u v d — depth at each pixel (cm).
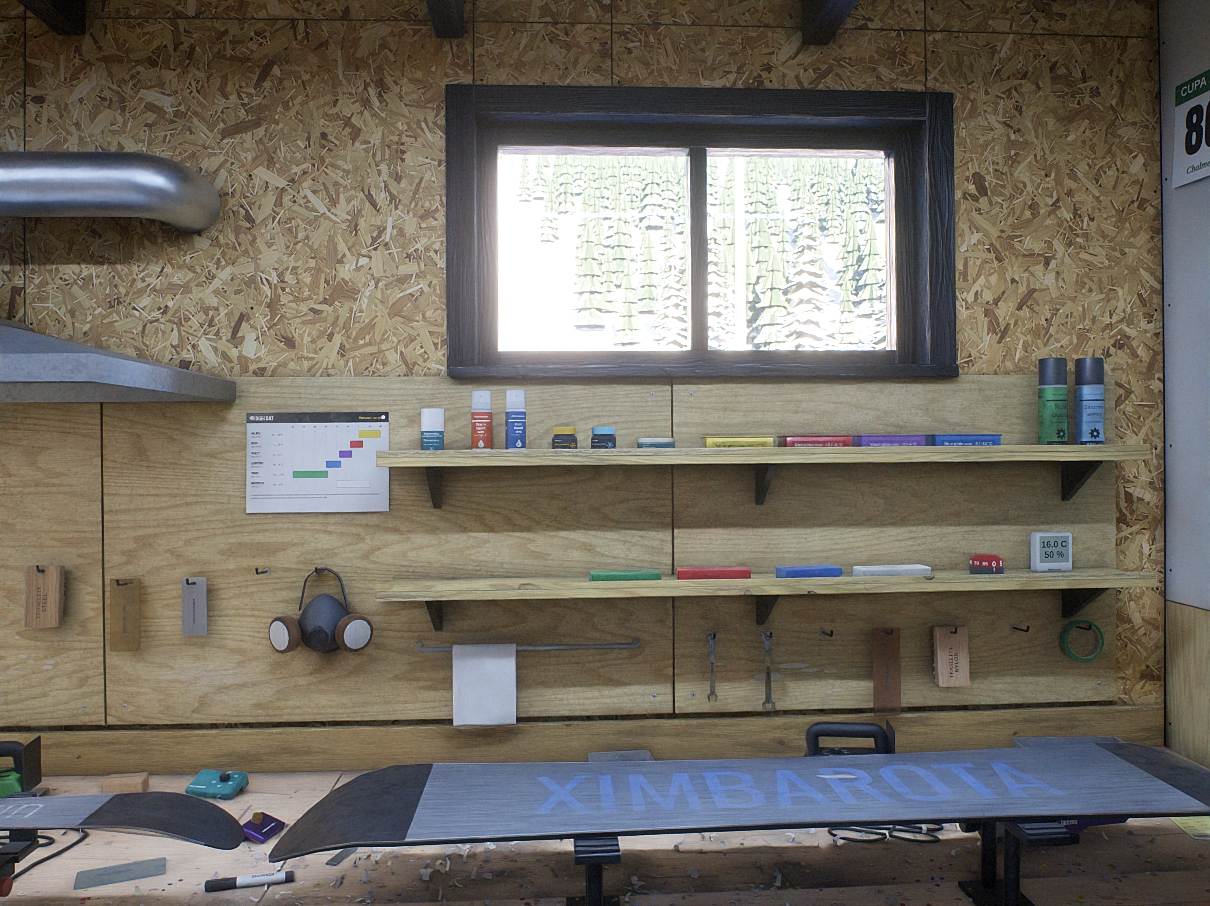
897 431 198.3
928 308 200.3
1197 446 193.2
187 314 191.7
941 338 200.2
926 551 198.7
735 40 198.2
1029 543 200.1
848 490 197.7
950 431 199.0
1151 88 203.6
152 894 136.8
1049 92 202.2
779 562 196.9
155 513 189.4
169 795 130.5
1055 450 184.9
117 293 190.9
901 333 208.0
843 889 137.4
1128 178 203.3
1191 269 194.4
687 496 195.7
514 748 191.7
